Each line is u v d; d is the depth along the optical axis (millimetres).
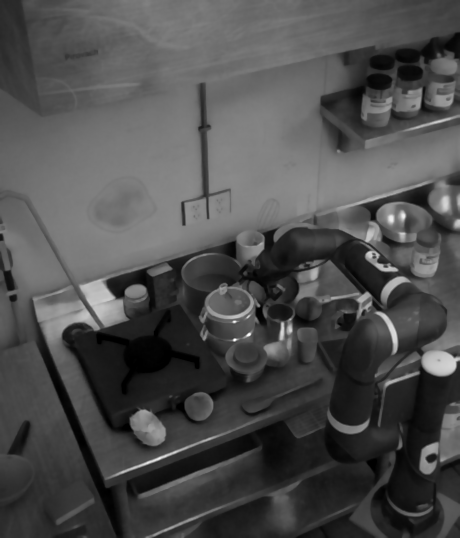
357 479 2996
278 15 1578
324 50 1674
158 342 2442
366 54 2540
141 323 2538
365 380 1840
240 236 2809
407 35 1749
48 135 2329
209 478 2619
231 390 2410
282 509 2897
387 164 3010
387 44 2328
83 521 2059
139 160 2515
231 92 2523
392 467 2417
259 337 2591
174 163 2580
